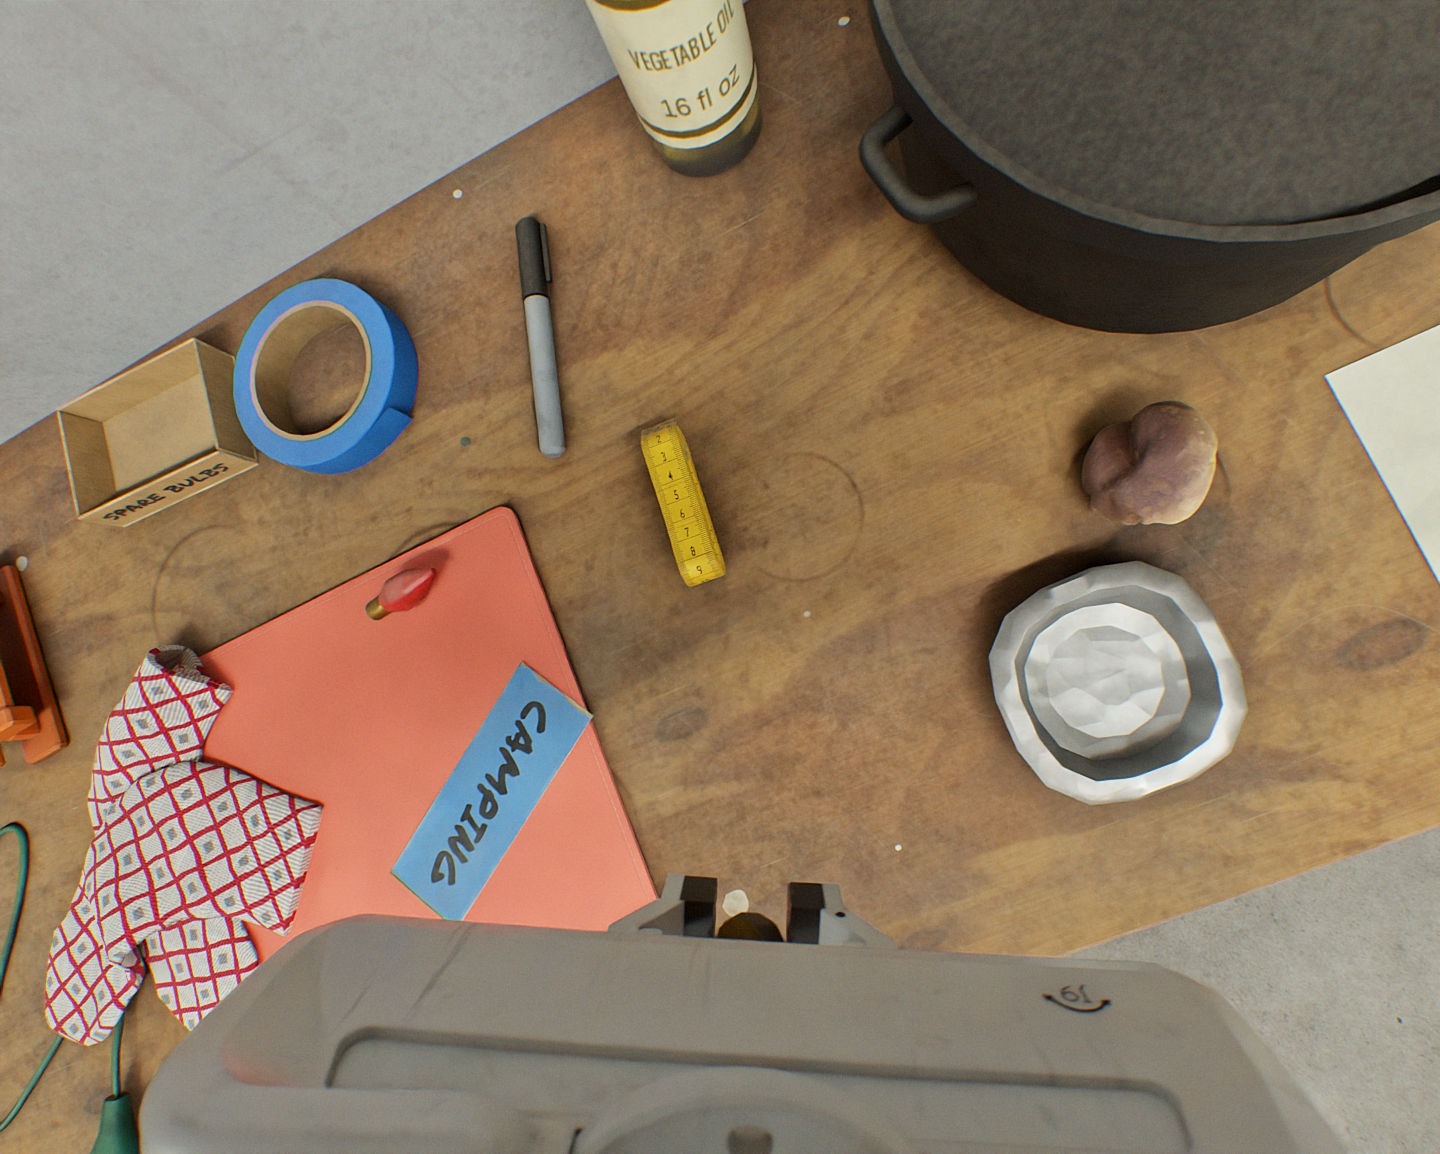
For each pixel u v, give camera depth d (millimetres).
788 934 202
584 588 396
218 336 459
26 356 436
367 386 406
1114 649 337
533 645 396
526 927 165
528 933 162
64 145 333
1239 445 336
